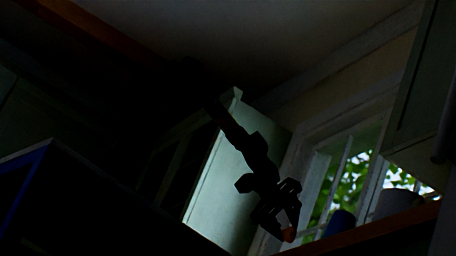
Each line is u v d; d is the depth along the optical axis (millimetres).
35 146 1792
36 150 1778
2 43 5171
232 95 4188
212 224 3930
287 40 4228
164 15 4409
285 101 4536
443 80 2565
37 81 5260
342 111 3870
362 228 1837
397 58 3706
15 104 4818
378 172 3503
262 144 2336
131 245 2052
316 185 4068
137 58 4667
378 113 3715
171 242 1852
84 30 4578
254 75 4575
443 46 2673
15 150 4754
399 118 2657
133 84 5084
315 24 4053
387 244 1785
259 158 2354
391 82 3607
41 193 1706
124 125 5409
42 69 5245
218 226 3940
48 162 1728
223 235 3938
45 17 4604
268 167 2370
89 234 2091
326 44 4149
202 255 1887
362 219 3405
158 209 1847
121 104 5334
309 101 4292
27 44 5127
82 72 5175
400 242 1758
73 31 4623
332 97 4078
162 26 4495
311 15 4009
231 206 3997
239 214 4004
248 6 4115
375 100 3678
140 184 4777
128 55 4648
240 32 4306
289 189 2269
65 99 5308
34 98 4877
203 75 2237
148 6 4392
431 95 2580
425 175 2661
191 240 1879
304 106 4313
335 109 3946
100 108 5359
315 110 4170
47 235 2172
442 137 1363
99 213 1954
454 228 1318
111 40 4628
